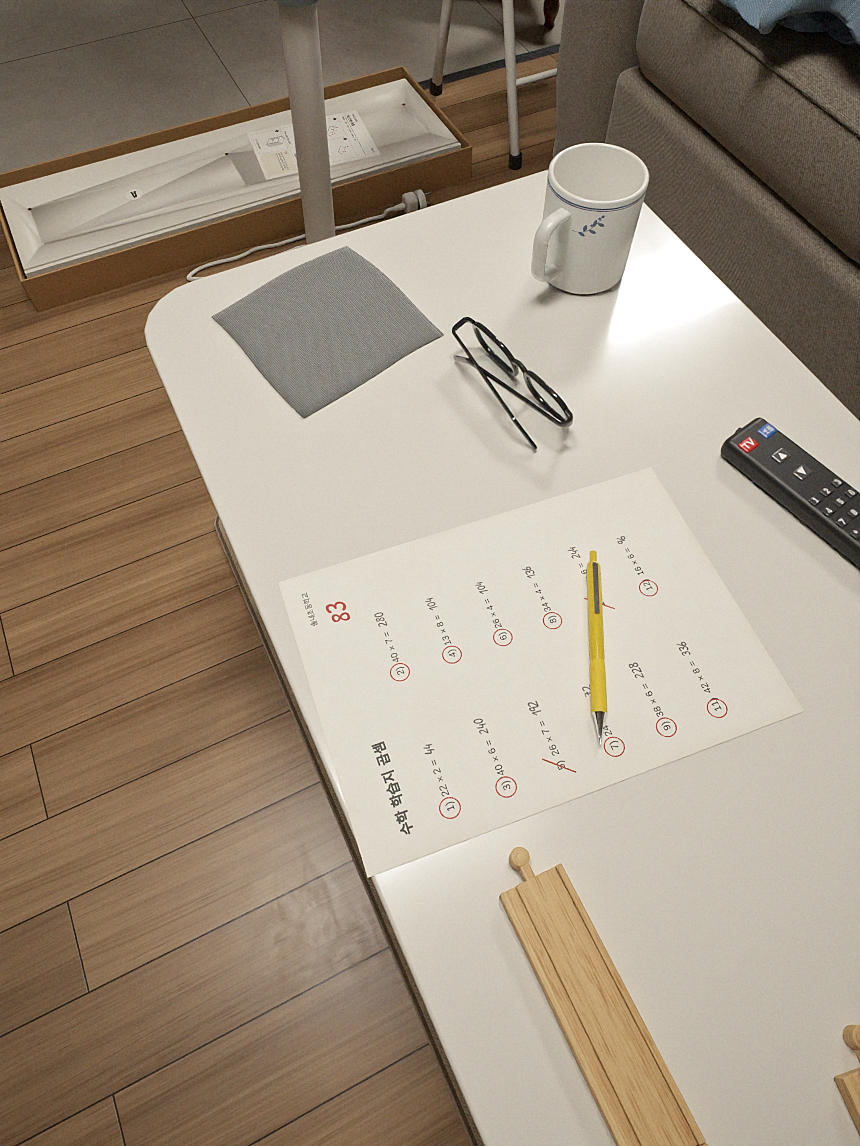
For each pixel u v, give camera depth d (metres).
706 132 1.012
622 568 0.555
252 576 0.553
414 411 0.629
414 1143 0.720
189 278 1.294
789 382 0.642
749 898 0.447
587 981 0.416
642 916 0.443
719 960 0.431
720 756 0.488
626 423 0.622
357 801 0.475
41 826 0.862
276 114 1.446
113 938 0.806
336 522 0.576
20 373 1.198
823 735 0.494
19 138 1.501
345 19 1.716
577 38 1.106
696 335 0.670
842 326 0.907
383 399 0.635
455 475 0.597
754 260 0.992
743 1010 0.419
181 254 1.295
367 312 0.683
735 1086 0.402
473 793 0.477
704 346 0.663
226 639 0.974
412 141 1.403
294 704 0.926
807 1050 0.410
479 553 0.562
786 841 0.462
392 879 0.453
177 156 1.384
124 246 1.270
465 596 0.544
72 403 1.168
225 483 0.594
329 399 0.633
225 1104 0.735
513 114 1.380
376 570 0.555
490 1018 0.418
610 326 0.675
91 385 1.185
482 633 0.530
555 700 0.506
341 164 1.370
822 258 0.900
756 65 0.886
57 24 1.711
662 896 0.448
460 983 0.426
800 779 0.481
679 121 1.029
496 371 0.650
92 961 0.796
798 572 0.553
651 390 0.639
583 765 0.485
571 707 0.504
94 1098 0.738
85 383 1.187
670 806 0.473
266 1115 0.731
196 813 0.869
